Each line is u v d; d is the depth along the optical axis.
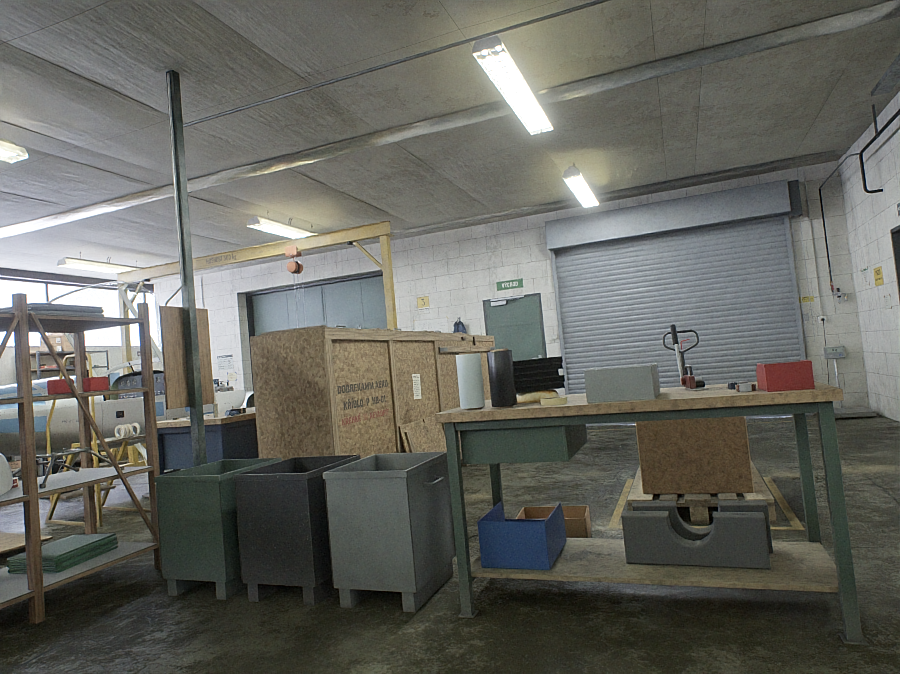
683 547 2.433
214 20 3.545
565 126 5.677
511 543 2.594
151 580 3.445
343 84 4.463
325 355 4.041
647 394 2.331
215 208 7.273
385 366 4.856
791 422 7.254
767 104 5.573
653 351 8.438
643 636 2.234
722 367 8.106
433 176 6.827
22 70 3.863
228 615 2.813
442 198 7.730
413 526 2.672
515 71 4.060
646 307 8.493
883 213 6.323
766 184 7.733
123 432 5.235
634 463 5.596
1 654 2.610
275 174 6.263
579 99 5.114
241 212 7.559
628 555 2.517
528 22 3.278
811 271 7.797
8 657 2.572
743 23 4.122
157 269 8.562
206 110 4.672
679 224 8.106
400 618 2.599
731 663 1.992
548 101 5.075
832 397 2.059
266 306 11.346
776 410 2.151
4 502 2.861
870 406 7.542
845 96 5.590
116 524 5.034
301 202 7.309
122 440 5.230
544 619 2.457
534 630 2.366
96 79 4.078
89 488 3.876
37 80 3.995
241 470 3.184
